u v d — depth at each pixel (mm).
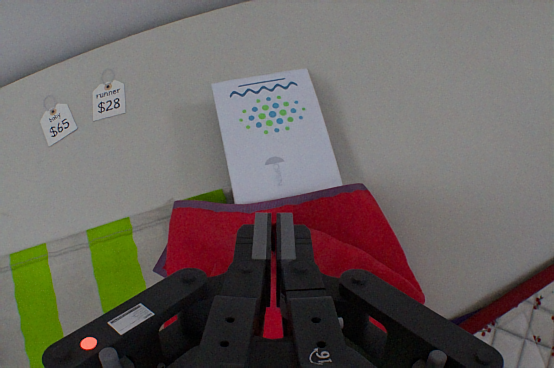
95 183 291
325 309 109
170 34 334
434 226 275
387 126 301
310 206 240
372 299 119
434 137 297
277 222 165
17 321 255
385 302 118
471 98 309
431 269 265
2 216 283
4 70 327
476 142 296
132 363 105
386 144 296
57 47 332
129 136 303
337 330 101
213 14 341
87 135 304
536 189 282
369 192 264
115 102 312
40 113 313
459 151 293
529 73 318
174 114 308
